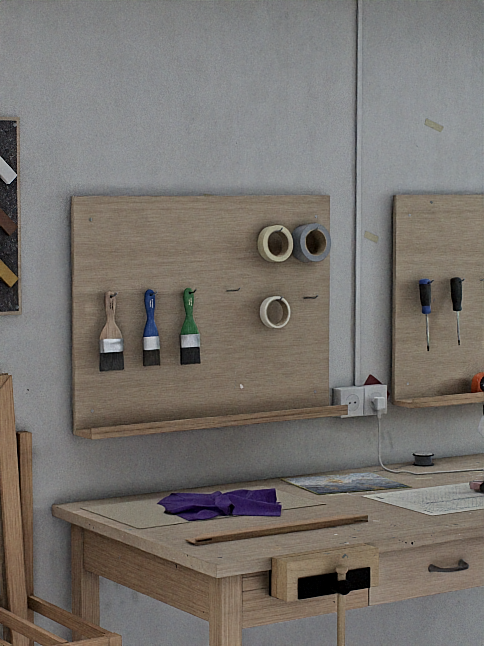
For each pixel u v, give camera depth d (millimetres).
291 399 4613
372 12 4707
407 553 3928
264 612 3708
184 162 4397
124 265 4284
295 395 4620
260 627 4650
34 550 4235
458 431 5007
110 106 4261
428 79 4840
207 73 4416
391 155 4785
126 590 4397
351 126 4696
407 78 4796
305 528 3929
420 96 4828
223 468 4540
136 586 3980
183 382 4411
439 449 4971
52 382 4227
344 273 4722
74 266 4203
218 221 4434
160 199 4329
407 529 3943
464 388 4967
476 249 4952
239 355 4505
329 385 4722
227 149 4470
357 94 4691
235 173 4490
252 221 4495
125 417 4319
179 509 4103
